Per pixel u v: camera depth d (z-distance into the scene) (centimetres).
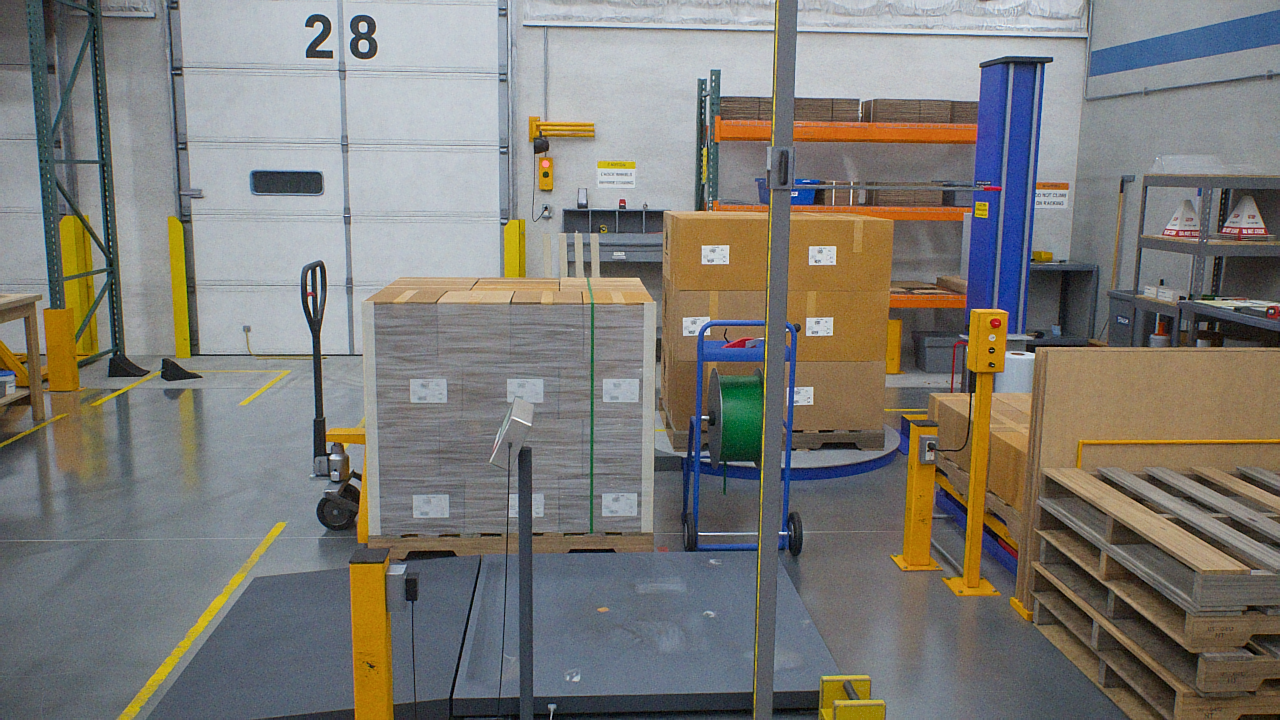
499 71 914.4
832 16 927.3
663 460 597.3
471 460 450.9
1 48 885.0
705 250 588.9
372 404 443.3
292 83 905.2
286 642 370.3
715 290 593.2
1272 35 699.5
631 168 941.8
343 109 911.1
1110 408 393.1
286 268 930.9
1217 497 357.9
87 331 927.5
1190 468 394.6
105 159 858.7
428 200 929.3
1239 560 336.3
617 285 507.1
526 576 294.6
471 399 446.3
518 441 277.6
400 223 931.0
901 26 933.8
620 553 443.8
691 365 599.5
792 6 273.8
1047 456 394.7
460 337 441.6
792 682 333.7
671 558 438.9
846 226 592.0
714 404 480.9
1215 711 300.1
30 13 744.0
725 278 592.4
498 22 907.6
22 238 911.8
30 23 745.1
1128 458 396.9
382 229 930.8
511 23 909.0
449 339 441.5
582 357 456.1
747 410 464.5
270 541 478.5
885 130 847.8
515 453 278.1
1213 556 302.3
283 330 939.8
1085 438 394.5
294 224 925.0
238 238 923.9
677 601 395.2
